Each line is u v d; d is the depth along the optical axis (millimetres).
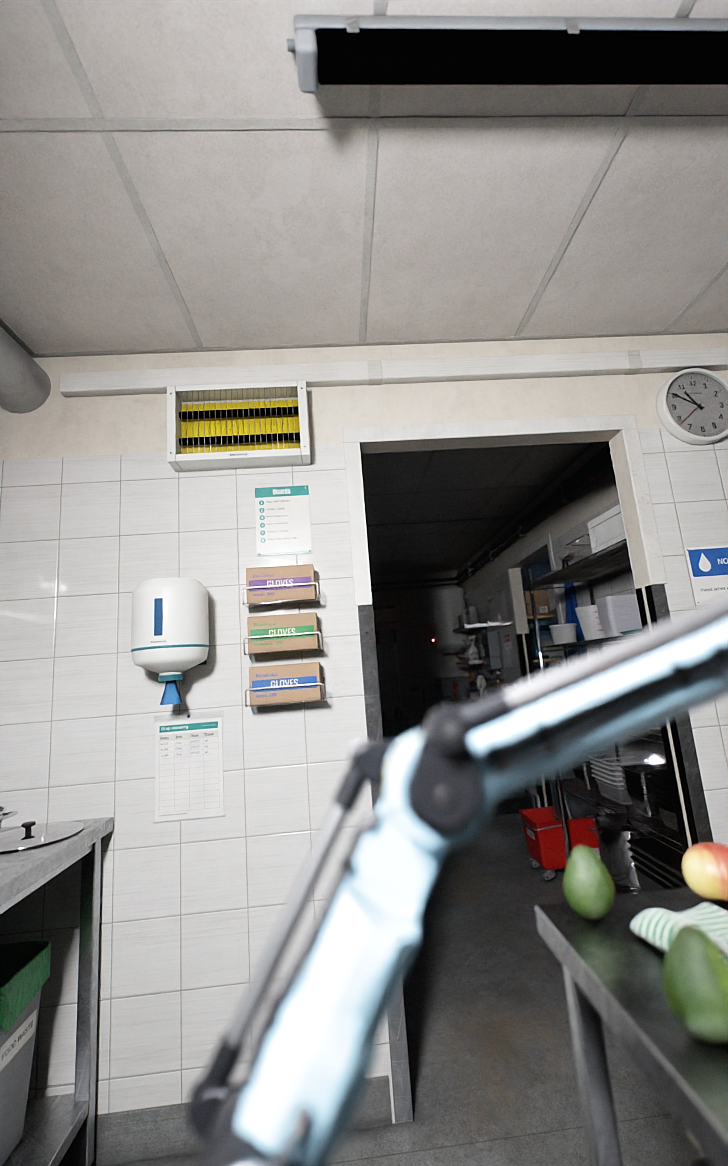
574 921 760
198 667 1746
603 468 2956
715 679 361
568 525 3555
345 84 1054
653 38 1037
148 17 985
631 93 1188
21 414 1890
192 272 1602
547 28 1026
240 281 1653
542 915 790
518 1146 1415
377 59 1012
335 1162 1411
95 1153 1459
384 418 1967
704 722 1803
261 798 1674
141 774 1669
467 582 6451
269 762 1698
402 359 2022
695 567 1910
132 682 1724
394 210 1442
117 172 1275
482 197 1424
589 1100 733
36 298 1656
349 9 998
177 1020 1539
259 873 1630
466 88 1151
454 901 2911
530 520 4239
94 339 1869
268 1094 305
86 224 1409
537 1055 1733
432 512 4296
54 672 1717
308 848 1652
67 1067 1500
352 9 998
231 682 1742
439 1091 1619
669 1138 1403
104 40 1015
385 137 1243
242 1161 288
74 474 1856
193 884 1614
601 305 1905
